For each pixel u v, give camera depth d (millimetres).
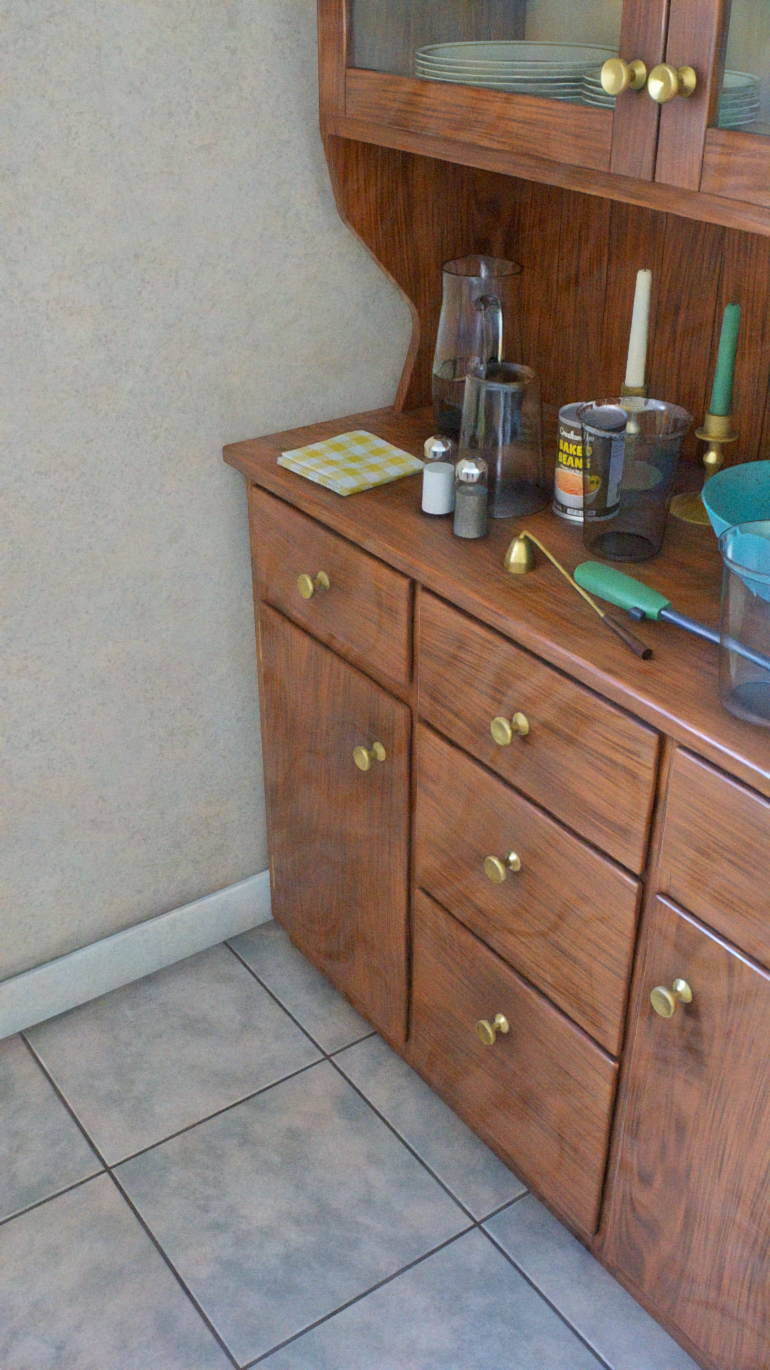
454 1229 1665
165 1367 1506
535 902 1419
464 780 1463
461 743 1445
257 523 1687
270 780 1895
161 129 1515
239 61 1534
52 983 1955
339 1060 1909
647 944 1295
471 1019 1616
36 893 1883
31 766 1787
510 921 1473
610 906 1309
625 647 1226
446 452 1440
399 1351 1523
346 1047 1933
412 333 1744
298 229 1674
